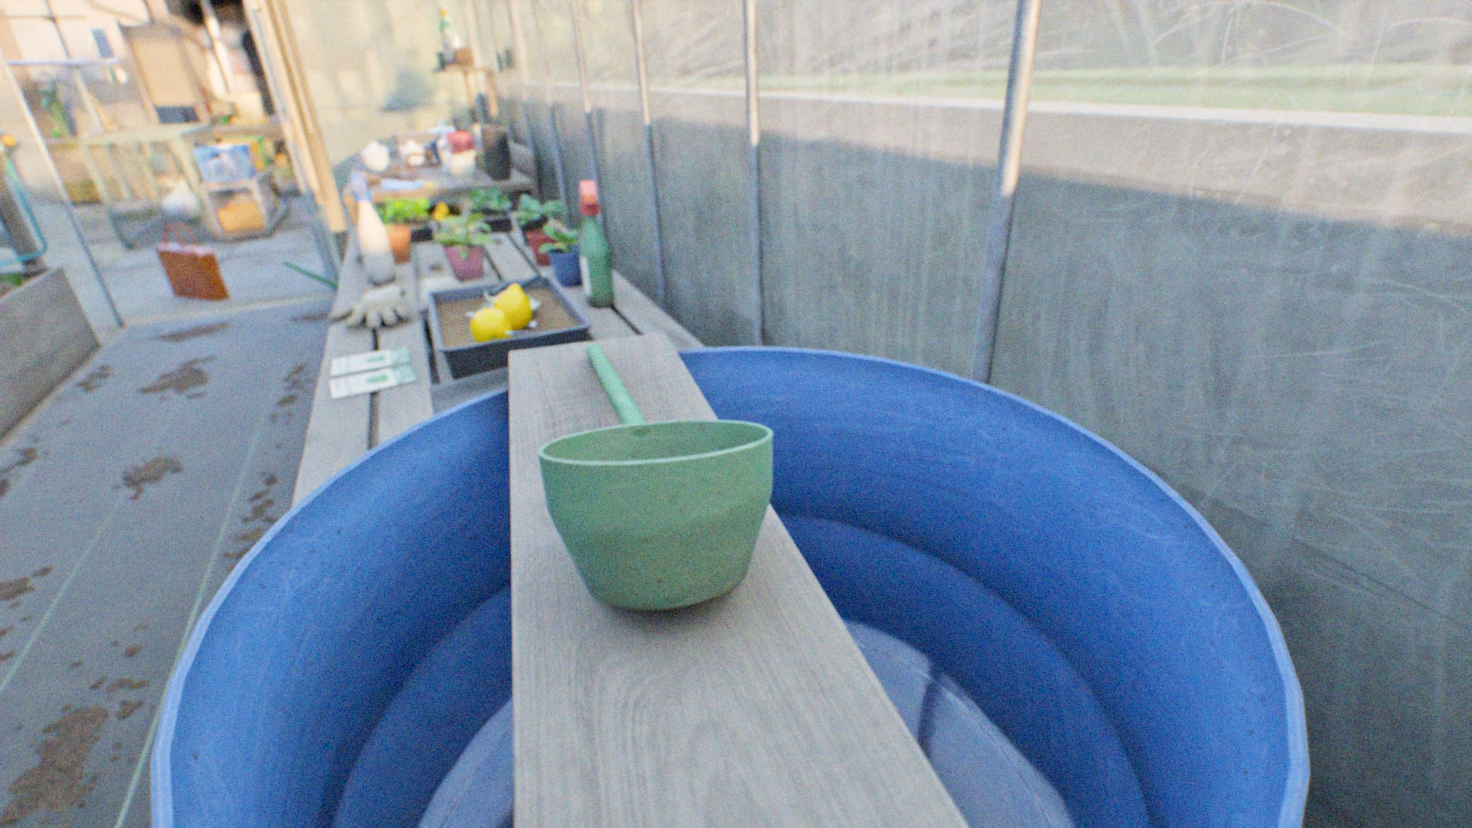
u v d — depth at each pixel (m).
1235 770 0.313
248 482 2.153
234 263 4.733
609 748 0.264
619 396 0.439
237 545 1.863
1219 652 0.363
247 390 2.791
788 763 0.257
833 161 0.988
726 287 1.444
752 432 0.352
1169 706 0.425
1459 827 0.471
